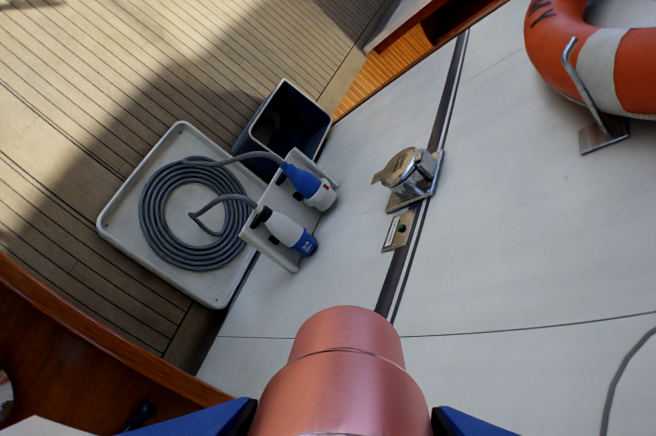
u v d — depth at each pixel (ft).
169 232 3.809
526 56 2.193
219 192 4.262
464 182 1.972
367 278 2.167
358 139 3.937
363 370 0.257
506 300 1.299
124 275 3.575
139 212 3.678
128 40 4.180
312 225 3.305
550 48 1.417
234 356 2.976
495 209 1.646
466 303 1.454
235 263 4.206
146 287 3.677
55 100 3.510
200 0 4.974
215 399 0.946
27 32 3.406
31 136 3.284
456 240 1.744
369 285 2.105
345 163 3.780
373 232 2.450
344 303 2.193
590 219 1.180
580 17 1.575
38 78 3.426
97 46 3.920
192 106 4.505
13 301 0.801
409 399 0.246
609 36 1.084
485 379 1.162
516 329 1.191
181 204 4.010
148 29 4.378
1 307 0.777
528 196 1.516
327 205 3.187
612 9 1.662
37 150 3.300
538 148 1.630
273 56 5.496
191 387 0.920
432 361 1.404
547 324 1.098
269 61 5.423
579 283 1.083
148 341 3.540
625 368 0.785
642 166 1.086
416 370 1.439
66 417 0.800
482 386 1.154
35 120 3.336
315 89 5.815
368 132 3.819
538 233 1.356
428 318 1.576
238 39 5.194
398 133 3.157
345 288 2.291
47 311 0.768
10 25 3.280
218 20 5.072
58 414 0.790
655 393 0.671
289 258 3.087
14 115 3.201
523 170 1.635
